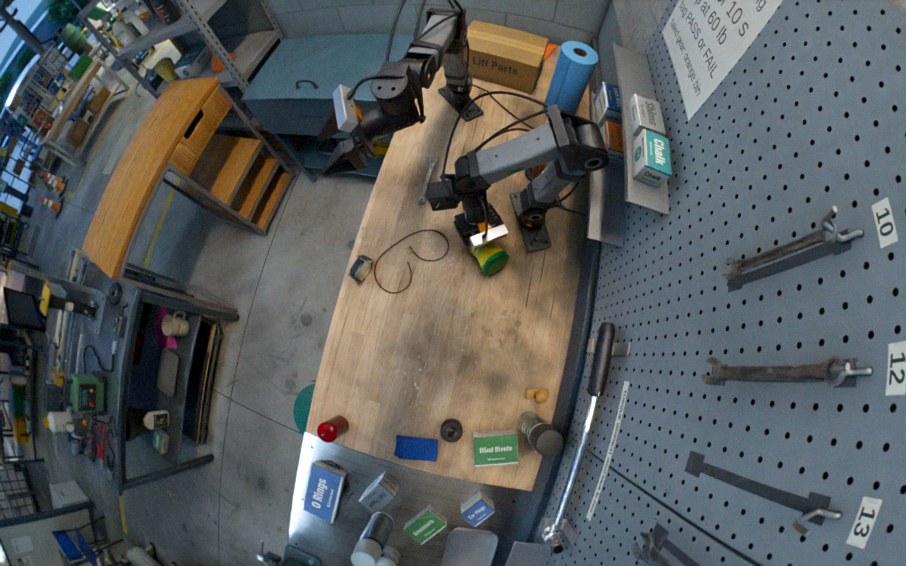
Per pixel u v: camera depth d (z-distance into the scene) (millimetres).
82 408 682
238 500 1478
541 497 635
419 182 947
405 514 713
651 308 430
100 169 2335
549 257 873
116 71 3072
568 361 776
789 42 132
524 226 880
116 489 720
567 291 847
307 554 664
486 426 770
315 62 1167
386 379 811
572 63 732
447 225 909
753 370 173
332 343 840
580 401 611
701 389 267
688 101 363
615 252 619
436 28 544
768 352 182
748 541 112
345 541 689
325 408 796
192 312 1360
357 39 1191
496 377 801
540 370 799
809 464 94
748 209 239
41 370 1707
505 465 740
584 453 470
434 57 511
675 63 393
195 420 1516
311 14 1153
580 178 602
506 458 692
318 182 1991
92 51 2961
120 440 811
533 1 936
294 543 683
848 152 95
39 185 2634
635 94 445
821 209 134
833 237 107
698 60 320
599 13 887
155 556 1247
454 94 955
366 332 844
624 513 311
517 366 805
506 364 808
